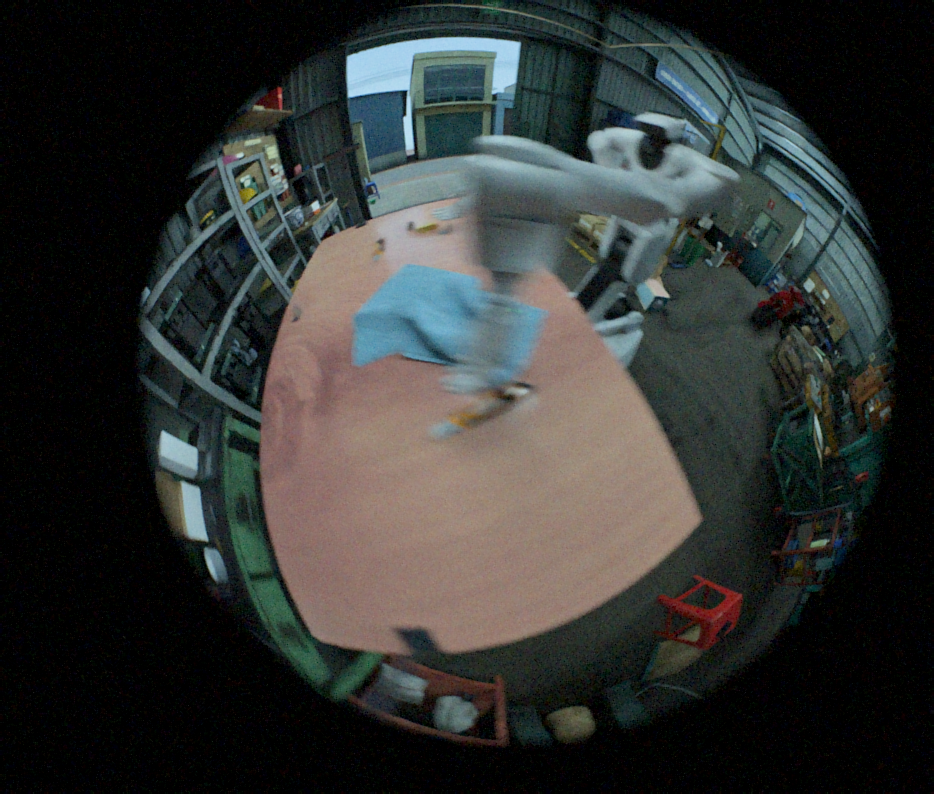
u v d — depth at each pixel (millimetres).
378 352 384
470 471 300
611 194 230
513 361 390
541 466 312
